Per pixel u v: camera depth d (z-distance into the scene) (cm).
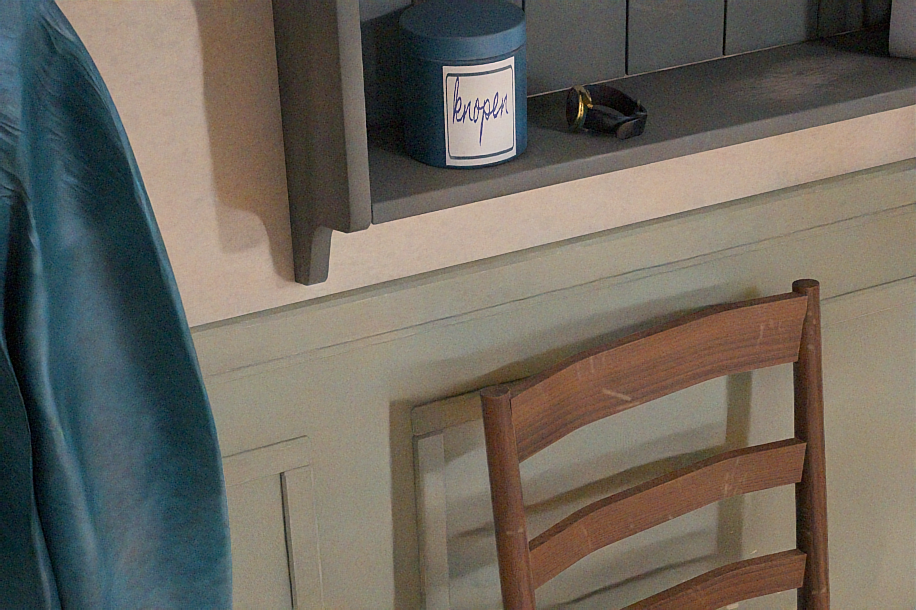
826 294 181.0
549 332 168.3
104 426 102.0
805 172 173.1
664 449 180.7
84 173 94.7
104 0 136.8
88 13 136.8
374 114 149.8
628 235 165.4
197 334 151.0
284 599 168.5
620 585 186.2
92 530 100.3
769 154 170.3
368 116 149.7
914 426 194.6
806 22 164.5
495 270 160.7
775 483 175.9
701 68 159.9
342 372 160.4
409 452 167.4
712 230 169.2
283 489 162.6
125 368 101.2
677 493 170.8
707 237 169.3
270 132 147.4
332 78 132.9
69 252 96.5
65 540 99.7
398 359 162.4
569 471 176.6
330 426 162.4
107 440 102.5
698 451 182.8
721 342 168.4
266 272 152.8
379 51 147.5
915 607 207.6
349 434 163.6
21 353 94.0
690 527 186.9
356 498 167.1
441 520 171.6
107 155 92.9
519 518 158.0
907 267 184.1
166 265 94.5
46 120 92.8
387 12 146.4
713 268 173.4
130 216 94.7
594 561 183.2
